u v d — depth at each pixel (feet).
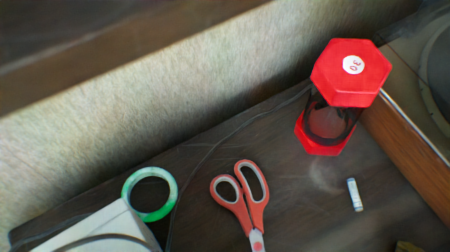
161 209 1.566
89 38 0.382
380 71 1.328
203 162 1.715
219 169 1.721
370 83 1.303
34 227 1.591
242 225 1.571
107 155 1.824
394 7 2.214
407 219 1.629
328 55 1.358
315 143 1.685
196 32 0.460
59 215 1.615
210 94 1.882
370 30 2.288
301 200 1.659
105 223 1.115
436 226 1.618
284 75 2.152
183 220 1.611
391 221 1.624
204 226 1.600
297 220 1.618
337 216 1.629
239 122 1.837
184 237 1.578
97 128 1.611
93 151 1.733
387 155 1.711
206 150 1.764
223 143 1.783
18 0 0.400
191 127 2.051
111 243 1.085
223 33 1.553
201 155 1.752
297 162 1.743
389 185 1.698
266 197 1.624
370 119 1.701
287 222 1.613
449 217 1.526
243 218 1.580
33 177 1.650
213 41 1.560
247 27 1.608
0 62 0.363
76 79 0.417
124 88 1.497
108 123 1.624
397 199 1.669
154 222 1.605
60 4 0.399
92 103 1.468
